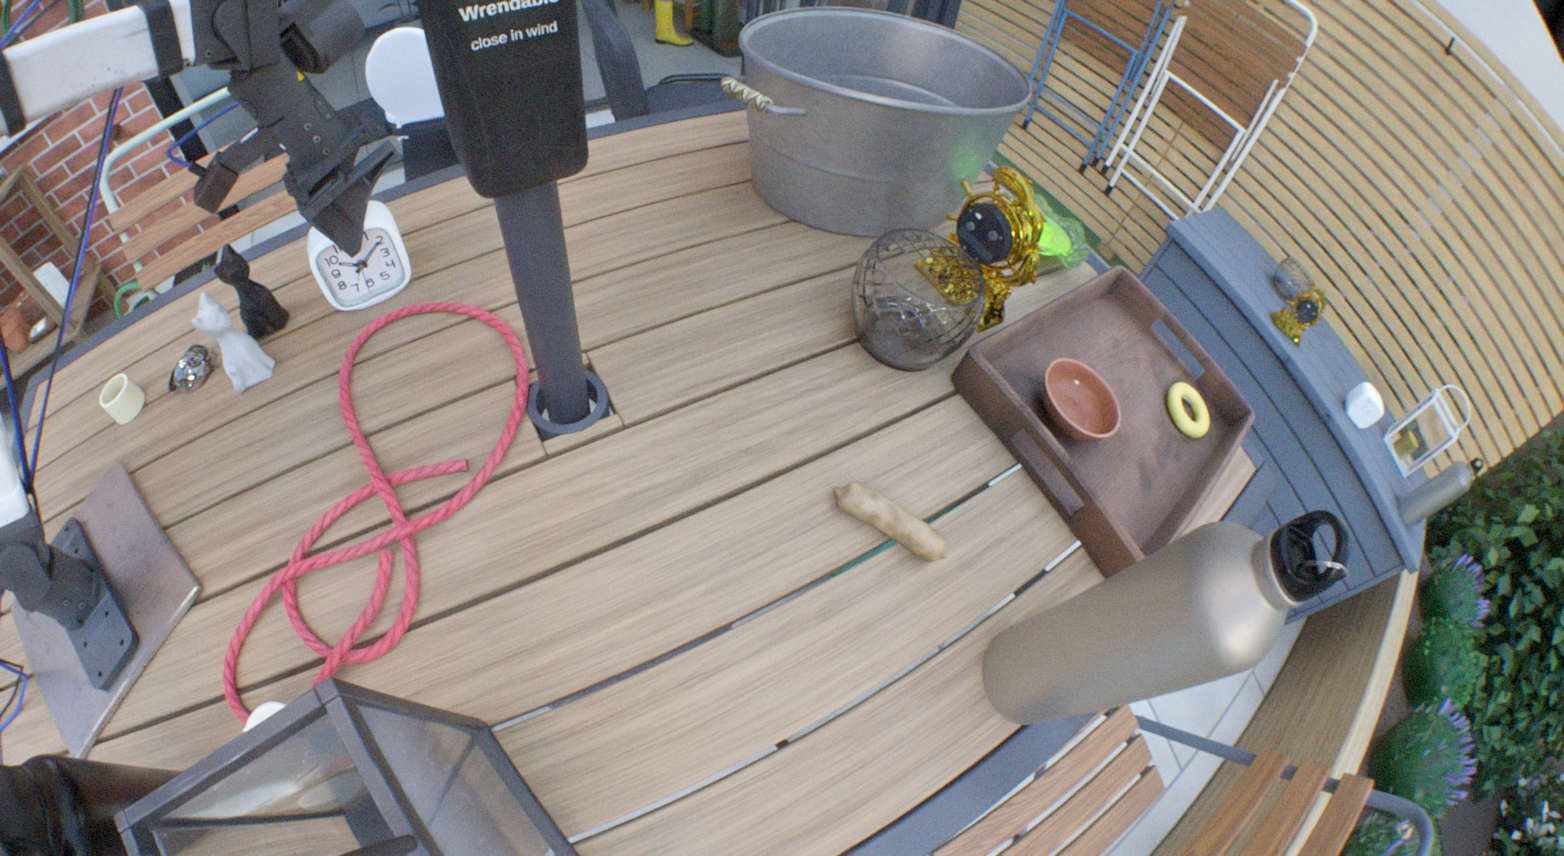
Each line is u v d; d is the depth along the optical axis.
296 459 0.460
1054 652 0.282
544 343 0.393
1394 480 0.619
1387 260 0.643
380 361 0.513
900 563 0.409
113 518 0.417
